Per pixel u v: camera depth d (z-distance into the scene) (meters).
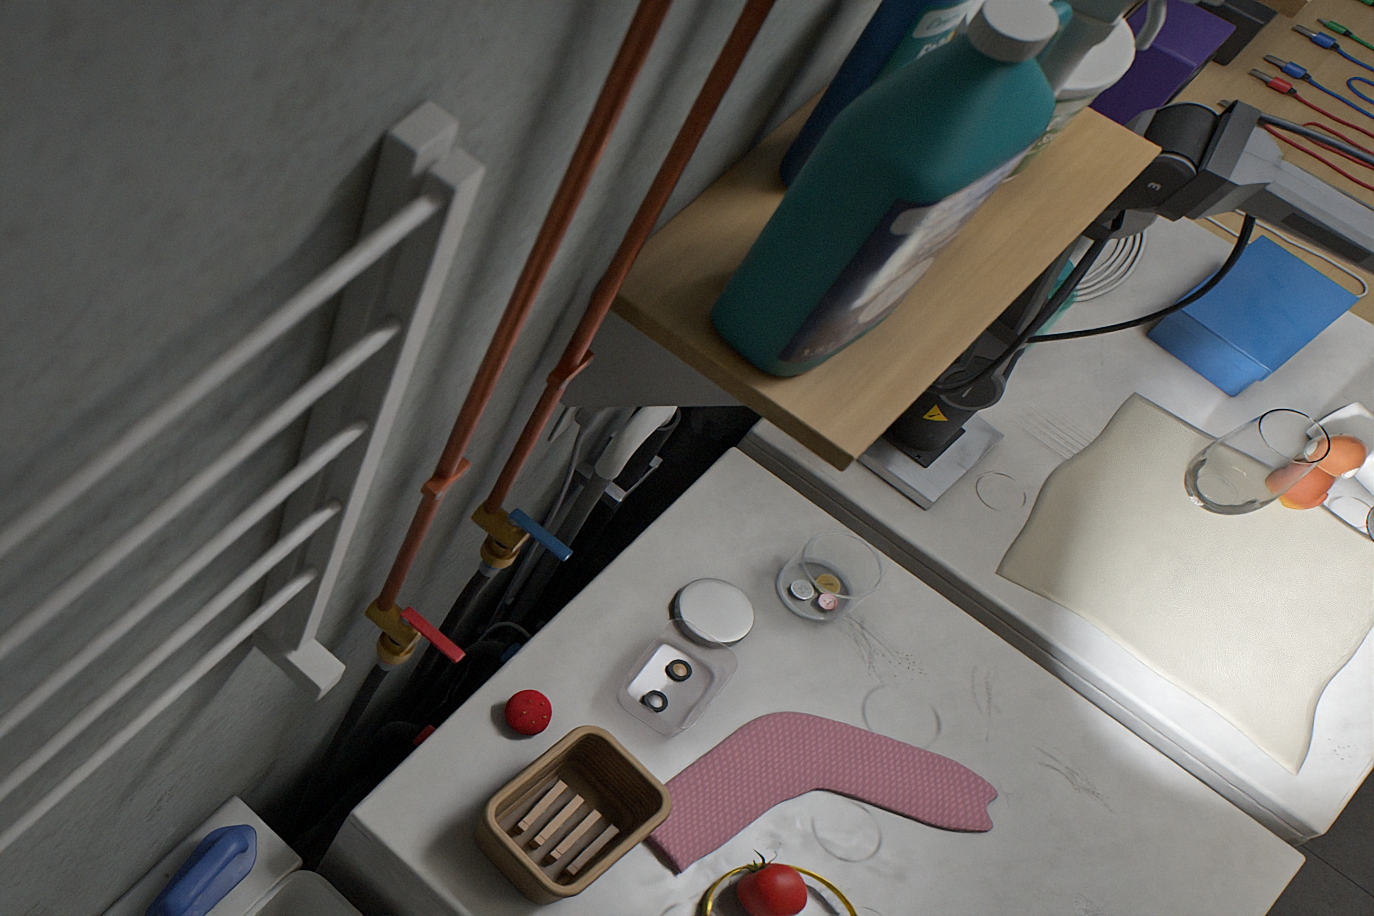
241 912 1.453
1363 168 1.833
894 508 1.508
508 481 1.234
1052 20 0.790
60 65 0.403
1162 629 1.432
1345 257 1.125
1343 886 2.278
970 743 1.384
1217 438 1.533
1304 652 1.414
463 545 1.452
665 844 1.334
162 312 0.564
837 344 0.985
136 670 0.788
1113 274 1.636
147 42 0.426
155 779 1.182
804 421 0.993
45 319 0.500
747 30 0.787
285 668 1.051
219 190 0.525
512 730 1.406
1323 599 1.441
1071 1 0.867
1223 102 1.884
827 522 1.503
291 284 0.638
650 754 1.390
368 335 0.672
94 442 0.606
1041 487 1.514
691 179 1.041
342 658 1.412
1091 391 1.568
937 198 0.841
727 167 1.098
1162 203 1.159
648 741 1.396
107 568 0.622
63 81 0.410
